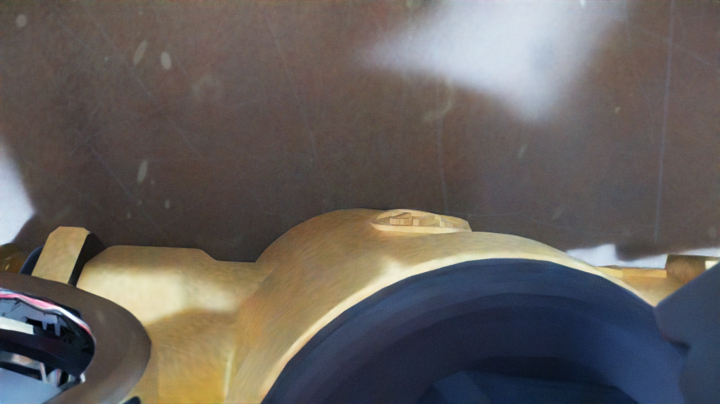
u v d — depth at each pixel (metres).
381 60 0.143
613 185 0.150
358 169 0.146
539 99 0.146
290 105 0.143
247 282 0.124
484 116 0.146
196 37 0.140
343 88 0.143
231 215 0.146
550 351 0.083
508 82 0.145
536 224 0.150
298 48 0.141
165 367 0.106
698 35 0.145
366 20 0.141
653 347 0.086
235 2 0.139
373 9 0.141
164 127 0.142
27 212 0.144
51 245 0.127
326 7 0.140
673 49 0.146
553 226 0.151
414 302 0.081
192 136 0.143
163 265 0.124
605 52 0.145
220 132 0.143
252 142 0.144
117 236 0.146
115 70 0.140
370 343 0.081
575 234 0.151
